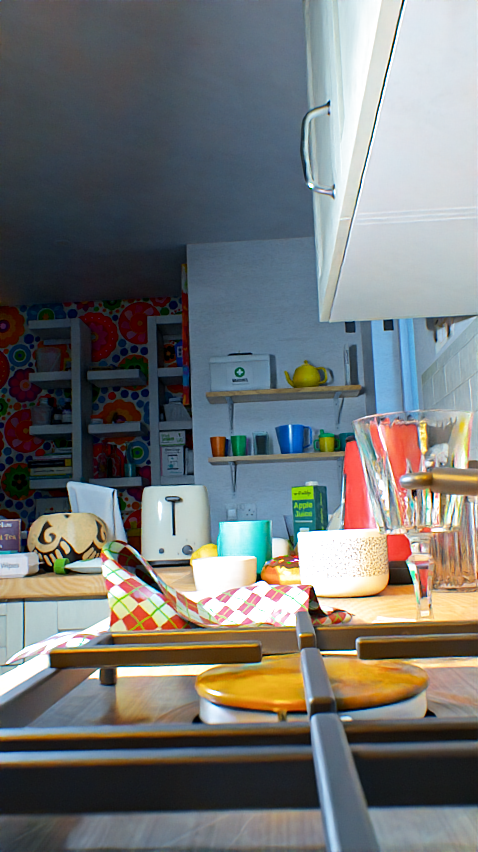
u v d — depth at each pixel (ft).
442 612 2.386
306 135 3.576
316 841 0.670
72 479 13.974
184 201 10.805
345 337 12.111
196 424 12.072
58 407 15.090
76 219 11.278
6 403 15.161
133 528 6.894
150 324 14.252
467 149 2.795
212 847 0.666
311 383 11.486
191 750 0.644
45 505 14.781
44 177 9.902
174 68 7.662
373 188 3.093
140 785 0.625
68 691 1.092
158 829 0.710
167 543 5.794
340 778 0.481
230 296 12.301
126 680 1.415
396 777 0.615
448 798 0.611
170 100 8.234
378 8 2.024
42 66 7.542
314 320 12.173
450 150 2.798
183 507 5.839
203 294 12.331
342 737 0.575
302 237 12.352
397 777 0.615
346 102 3.126
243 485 11.910
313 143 5.078
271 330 12.193
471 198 3.229
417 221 3.457
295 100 8.332
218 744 0.705
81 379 14.282
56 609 5.219
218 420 12.060
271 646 1.373
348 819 0.415
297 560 3.664
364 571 2.907
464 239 3.706
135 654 1.053
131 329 15.205
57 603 5.225
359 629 1.368
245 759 0.624
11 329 15.346
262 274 12.316
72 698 1.281
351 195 3.165
